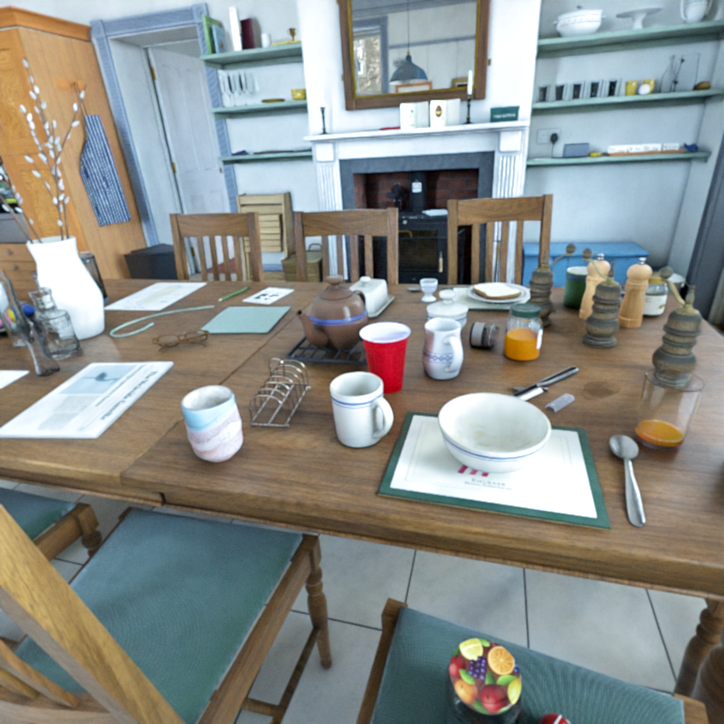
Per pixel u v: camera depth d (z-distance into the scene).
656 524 0.552
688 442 0.689
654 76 2.954
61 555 1.537
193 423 0.665
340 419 0.709
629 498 0.584
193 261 5.209
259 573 0.868
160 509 1.708
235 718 1.066
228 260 1.972
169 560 0.903
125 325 1.316
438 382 0.904
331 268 3.655
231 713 0.723
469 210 1.839
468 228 3.629
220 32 3.385
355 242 1.793
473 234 1.876
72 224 3.806
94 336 1.252
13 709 0.569
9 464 0.762
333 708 1.072
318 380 0.941
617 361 0.940
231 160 3.788
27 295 4.383
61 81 3.527
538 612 1.256
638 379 0.868
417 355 1.022
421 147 3.104
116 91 3.889
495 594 1.313
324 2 2.904
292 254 3.938
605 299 0.961
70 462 0.735
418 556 1.448
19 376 1.042
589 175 3.288
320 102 3.168
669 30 2.618
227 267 1.984
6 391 0.979
